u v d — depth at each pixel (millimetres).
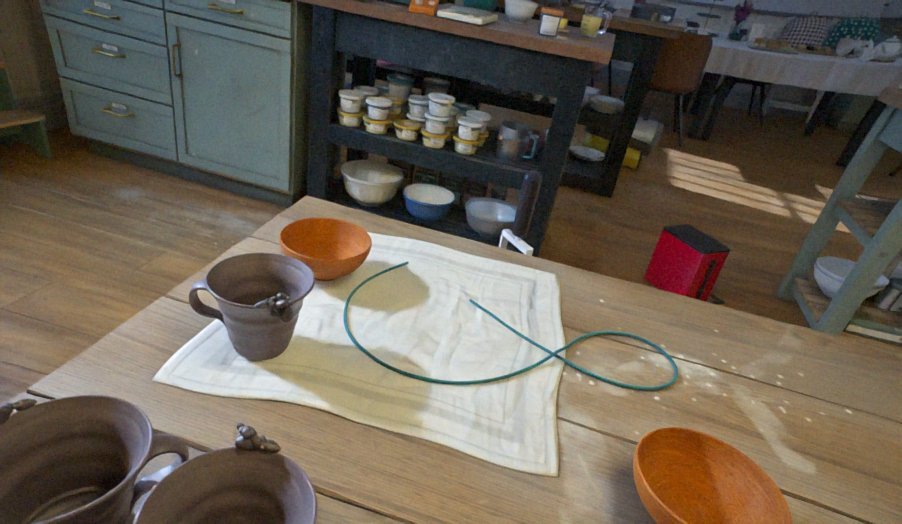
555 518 506
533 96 3442
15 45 2906
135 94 2657
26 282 1994
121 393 556
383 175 2807
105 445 440
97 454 441
